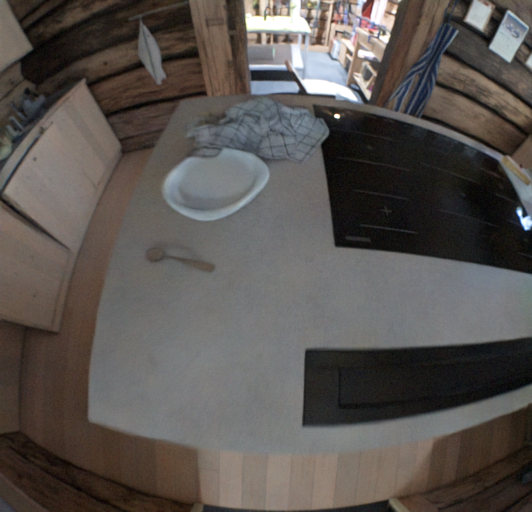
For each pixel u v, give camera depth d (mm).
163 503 892
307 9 1947
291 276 356
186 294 351
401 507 808
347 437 285
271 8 1930
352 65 1799
